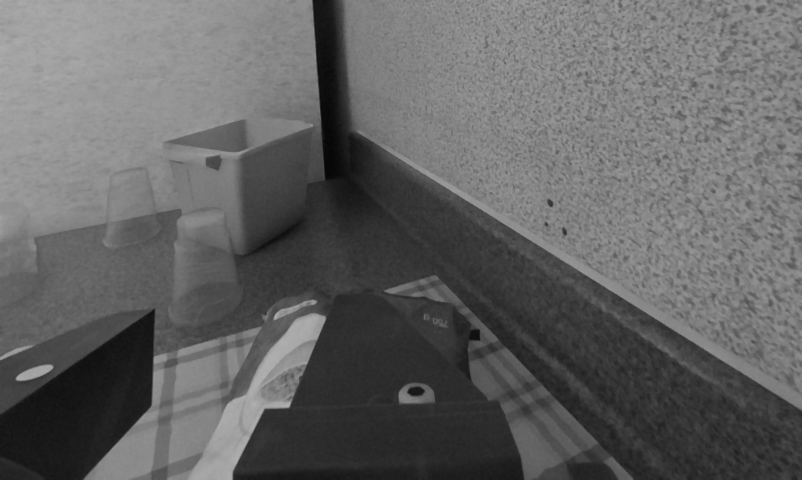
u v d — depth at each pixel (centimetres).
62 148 66.2
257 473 5.2
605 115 30.3
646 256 28.1
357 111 80.1
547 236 36.3
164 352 38.0
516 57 38.5
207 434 29.9
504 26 39.8
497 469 5.0
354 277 47.2
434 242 50.8
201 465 23.6
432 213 50.8
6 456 8.3
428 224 52.0
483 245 41.6
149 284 48.7
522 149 38.7
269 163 55.4
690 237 25.4
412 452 5.3
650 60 27.0
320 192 72.0
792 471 19.9
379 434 5.7
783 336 21.5
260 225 54.7
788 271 21.2
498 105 41.3
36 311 45.2
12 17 64.6
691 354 24.3
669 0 25.7
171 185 71.2
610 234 30.5
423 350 9.2
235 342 38.5
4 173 63.7
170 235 60.3
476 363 34.3
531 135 37.4
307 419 6.1
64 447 9.6
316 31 104.8
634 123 28.3
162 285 48.3
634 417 27.4
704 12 23.9
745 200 22.7
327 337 10.2
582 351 31.0
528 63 37.1
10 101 64.2
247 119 70.2
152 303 45.1
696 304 25.3
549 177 35.7
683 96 25.3
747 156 22.4
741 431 21.7
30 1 65.4
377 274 47.4
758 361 22.6
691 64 24.7
